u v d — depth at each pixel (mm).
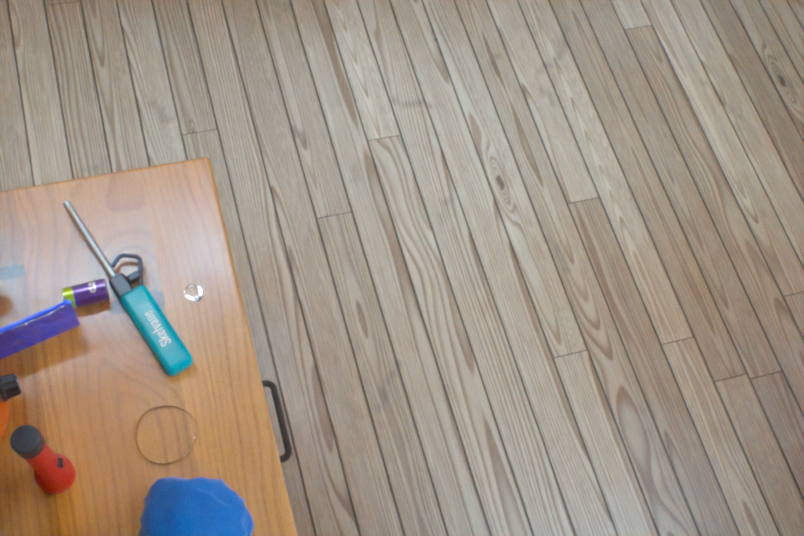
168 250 1126
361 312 1991
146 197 1153
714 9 2484
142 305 1068
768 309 2113
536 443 1913
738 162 2278
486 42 2344
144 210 1145
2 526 971
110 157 2078
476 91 2276
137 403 1042
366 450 1865
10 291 1080
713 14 2476
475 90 2276
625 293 2087
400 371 1945
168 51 2218
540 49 2355
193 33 2249
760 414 2000
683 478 1919
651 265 2125
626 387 1990
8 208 1124
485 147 2209
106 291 1069
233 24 2274
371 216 2093
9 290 1081
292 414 1878
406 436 1887
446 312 2014
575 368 1995
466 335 1997
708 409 1991
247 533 977
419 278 2041
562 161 2218
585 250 2121
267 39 2267
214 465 1023
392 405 1911
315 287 2003
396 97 2240
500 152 2208
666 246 2152
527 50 2349
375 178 2136
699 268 2137
